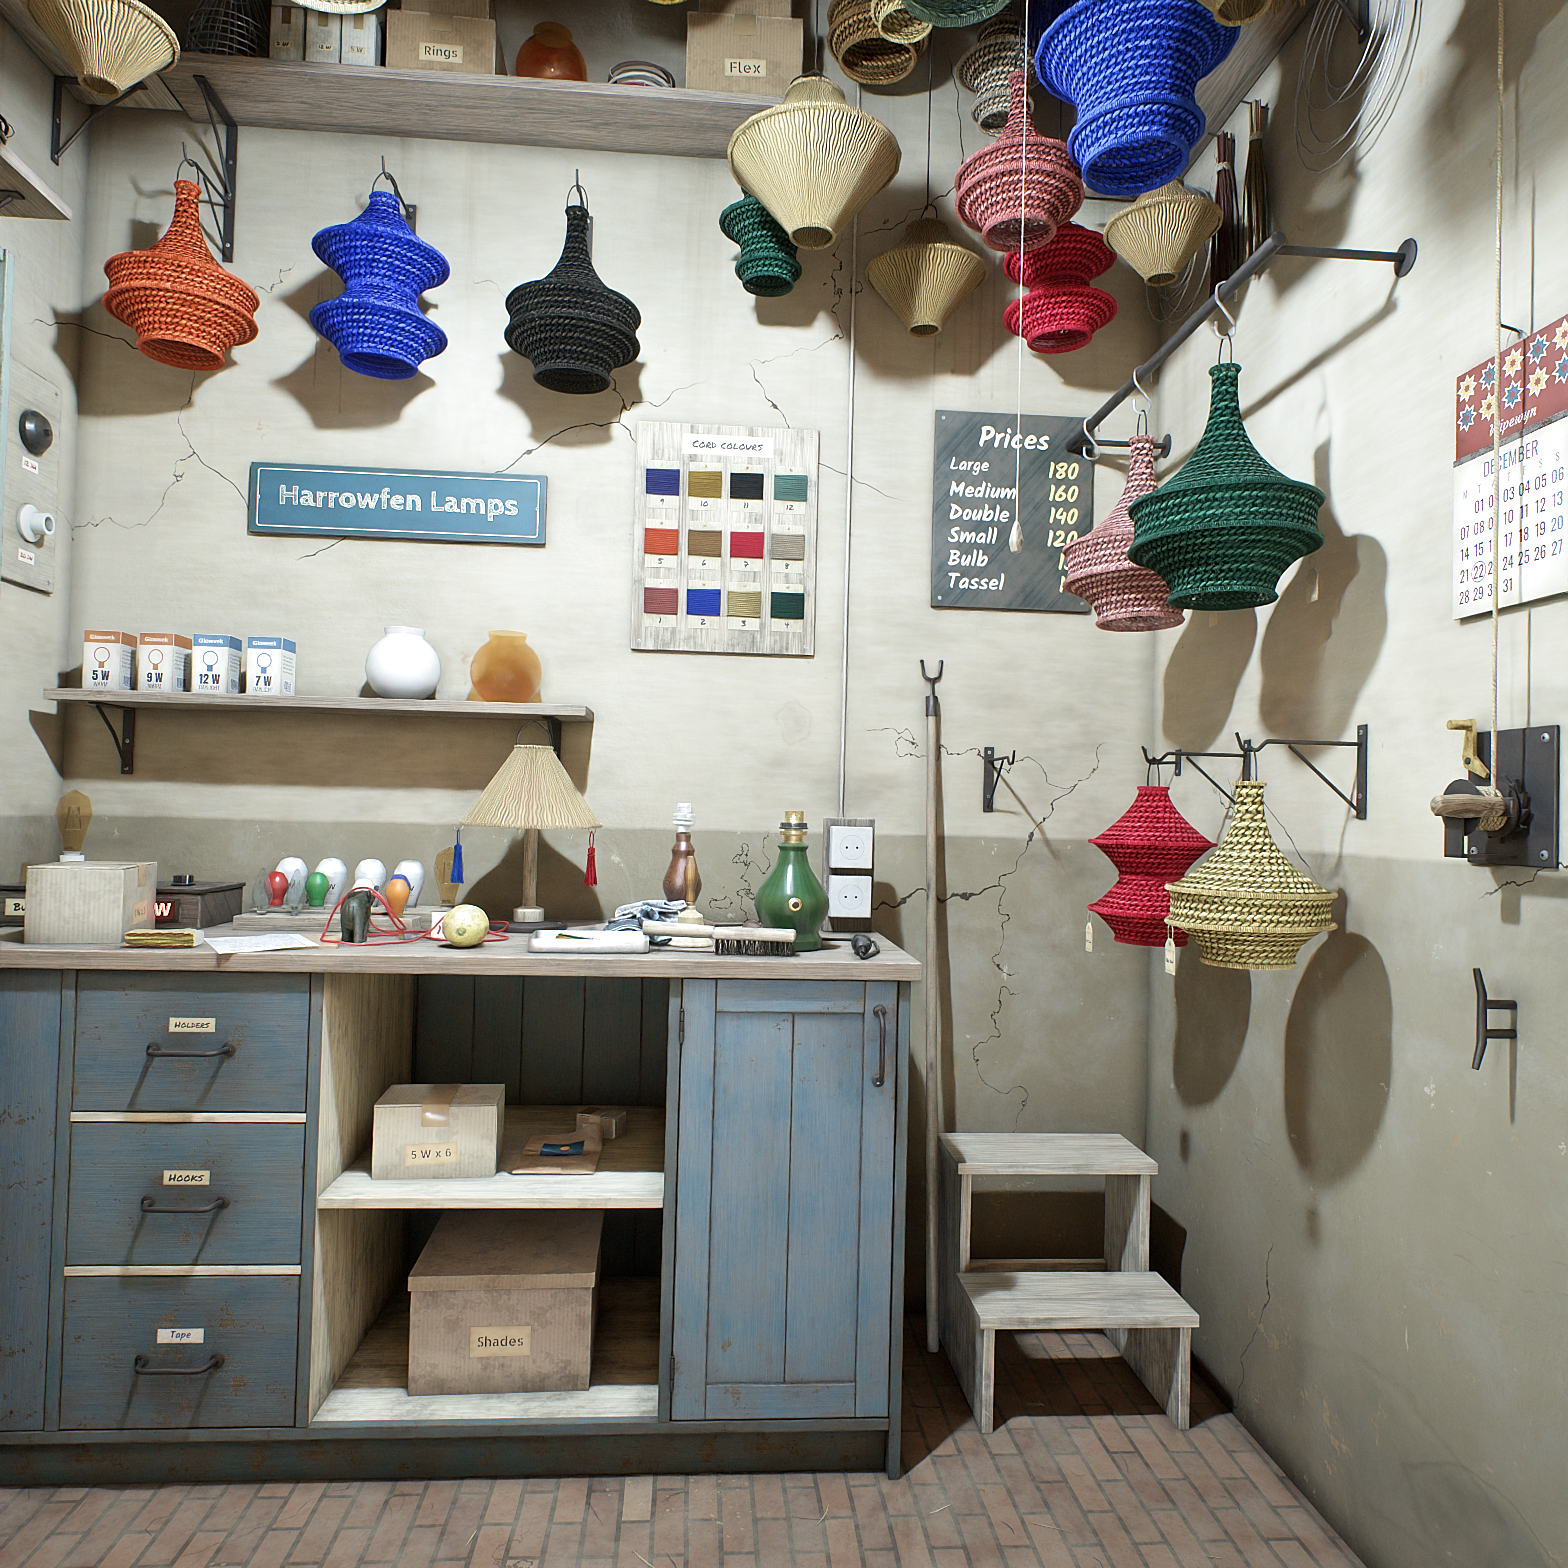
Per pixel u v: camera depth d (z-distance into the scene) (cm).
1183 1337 198.6
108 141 234.9
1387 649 163.8
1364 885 167.9
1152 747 248.9
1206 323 227.3
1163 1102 237.9
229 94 226.4
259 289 236.6
